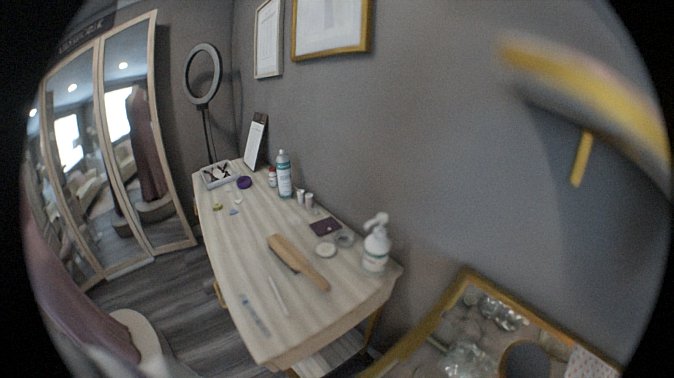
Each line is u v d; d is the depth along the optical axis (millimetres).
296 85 707
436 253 478
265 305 455
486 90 273
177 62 1023
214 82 1033
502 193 312
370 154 548
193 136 1417
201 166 1576
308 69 621
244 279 515
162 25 738
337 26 443
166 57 930
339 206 743
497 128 284
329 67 545
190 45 1021
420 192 465
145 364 491
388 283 550
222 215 753
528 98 177
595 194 157
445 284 479
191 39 997
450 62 300
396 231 565
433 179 427
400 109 429
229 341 980
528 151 251
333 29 457
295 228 716
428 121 388
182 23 856
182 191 1522
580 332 163
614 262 117
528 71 75
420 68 352
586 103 51
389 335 783
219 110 1484
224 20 1085
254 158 1077
